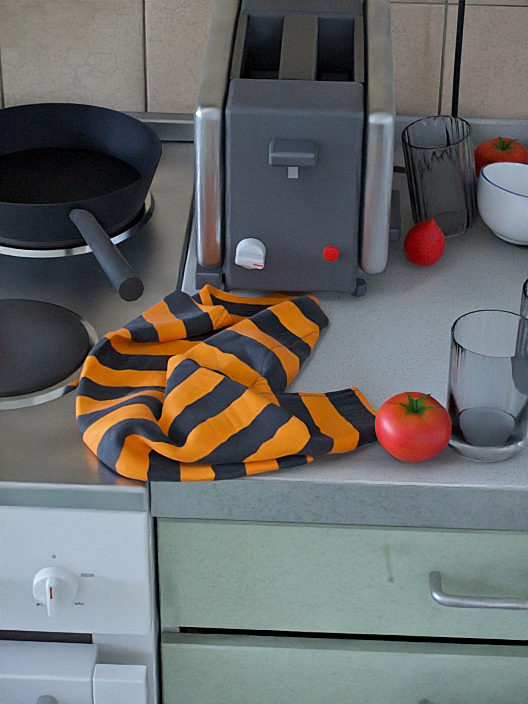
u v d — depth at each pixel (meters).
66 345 1.444
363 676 1.441
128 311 1.512
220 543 1.369
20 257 1.589
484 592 1.384
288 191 1.461
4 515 1.323
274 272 1.506
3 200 1.647
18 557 1.345
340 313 1.513
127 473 1.303
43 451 1.336
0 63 1.779
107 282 1.553
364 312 1.514
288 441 1.304
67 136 1.741
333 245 1.488
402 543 1.361
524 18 1.723
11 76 1.784
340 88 1.457
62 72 1.779
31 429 1.361
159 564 1.385
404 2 1.722
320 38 1.613
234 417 1.326
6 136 1.727
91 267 1.575
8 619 1.382
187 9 1.734
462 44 1.741
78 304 1.521
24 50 1.768
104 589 1.359
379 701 1.456
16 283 1.550
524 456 1.337
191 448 1.297
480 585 1.381
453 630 1.408
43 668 1.391
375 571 1.378
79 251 1.596
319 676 1.443
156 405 1.349
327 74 1.623
